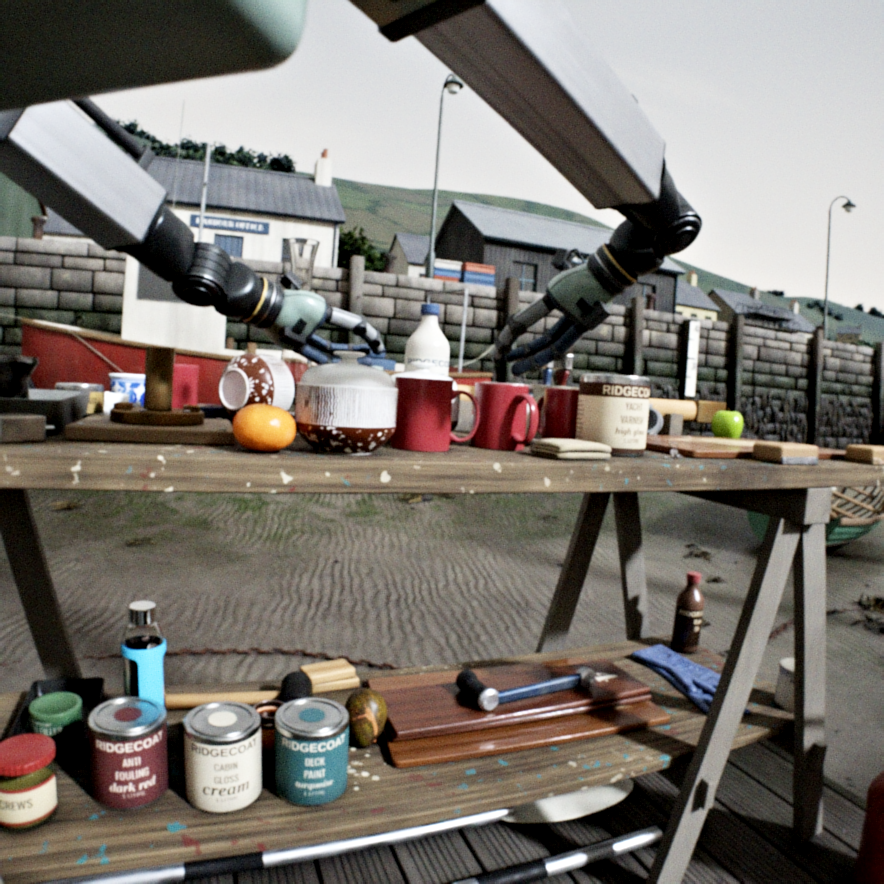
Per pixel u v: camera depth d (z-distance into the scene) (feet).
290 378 3.465
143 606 3.031
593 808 4.011
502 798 2.920
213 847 2.409
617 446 3.032
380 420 2.364
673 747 3.419
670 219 2.024
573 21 1.433
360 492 2.281
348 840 3.517
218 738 2.593
